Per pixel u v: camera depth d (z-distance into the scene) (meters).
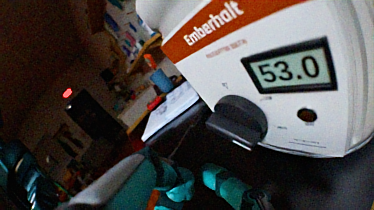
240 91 0.076
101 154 3.048
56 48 2.440
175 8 0.064
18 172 0.200
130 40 1.220
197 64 0.084
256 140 0.072
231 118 0.084
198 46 0.071
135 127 0.580
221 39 0.058
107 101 4.447
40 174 0.265
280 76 0.051
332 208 0.052
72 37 2.713
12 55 1.096
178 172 0.100
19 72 1.597
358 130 0.050
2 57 0.798
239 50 0.057
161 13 0.072
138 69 1.604
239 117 0.077
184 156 0.226
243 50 0.055
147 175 0.053
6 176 0.133
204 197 0.143
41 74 2.565
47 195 0.199
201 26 0.060
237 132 0.077
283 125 0.071
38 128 3.225
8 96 1.515
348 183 0.053
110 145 3.320
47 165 3.358
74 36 2.757
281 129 0.075
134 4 0.781
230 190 0.089
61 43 2.482
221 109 0.084
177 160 0.230
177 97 0.451
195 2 0.055
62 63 3.241
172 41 0.081
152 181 0.054
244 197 0.075
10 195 0.131
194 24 0.061
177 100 0.425
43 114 3.341
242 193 0.081
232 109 0.076
